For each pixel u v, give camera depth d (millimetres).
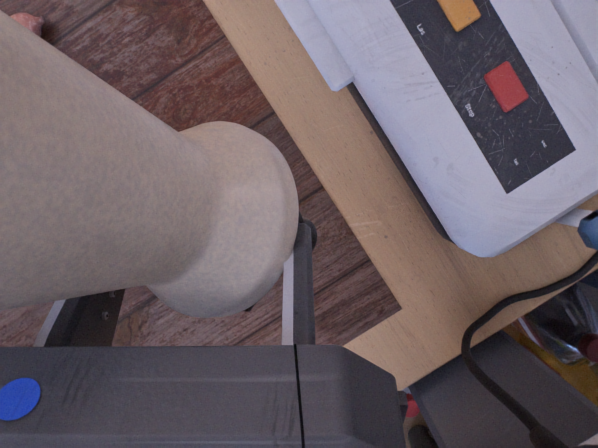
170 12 370
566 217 328
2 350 120
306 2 309
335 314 398
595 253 389
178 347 120
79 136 98
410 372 405
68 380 114
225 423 106
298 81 377
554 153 304
